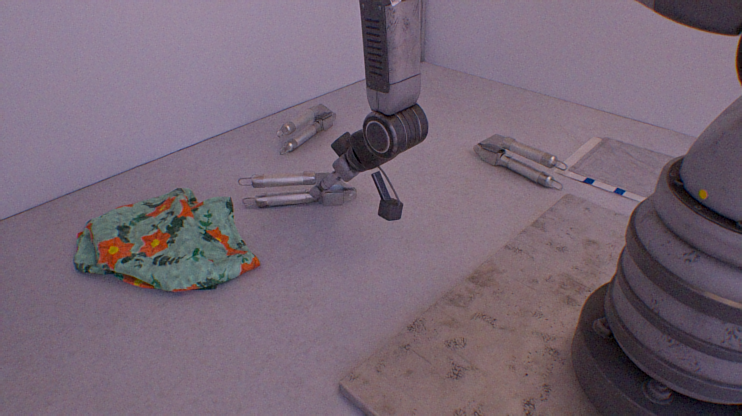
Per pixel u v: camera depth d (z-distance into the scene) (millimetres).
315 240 743
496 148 897
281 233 760
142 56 880
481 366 525
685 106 961
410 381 513
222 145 1010
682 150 929
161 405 520
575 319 574
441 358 536
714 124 381
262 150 986
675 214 381
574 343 522
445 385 508
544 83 1158
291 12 1062
